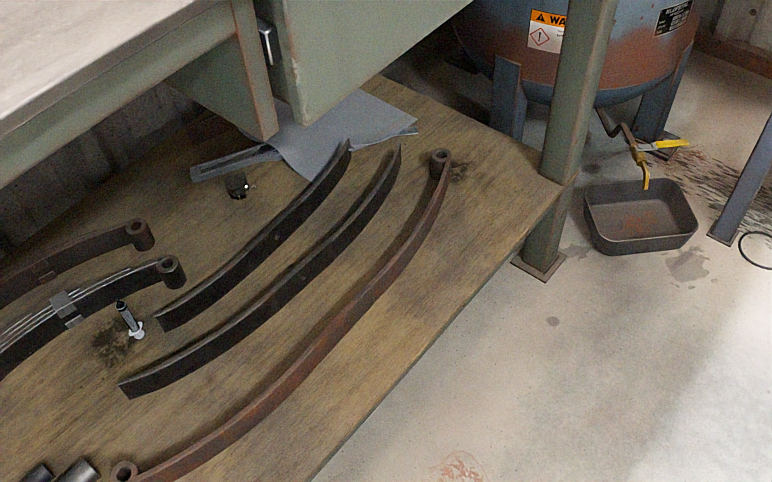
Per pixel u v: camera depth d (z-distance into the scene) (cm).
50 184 110.6
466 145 112.4
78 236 98.3
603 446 102.3
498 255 97.2
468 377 111.4
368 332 90.1
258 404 79.6
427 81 162.5
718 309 116.7
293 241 101.0
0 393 86.9
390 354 87.8
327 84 41.8
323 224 102.9
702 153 141.9
